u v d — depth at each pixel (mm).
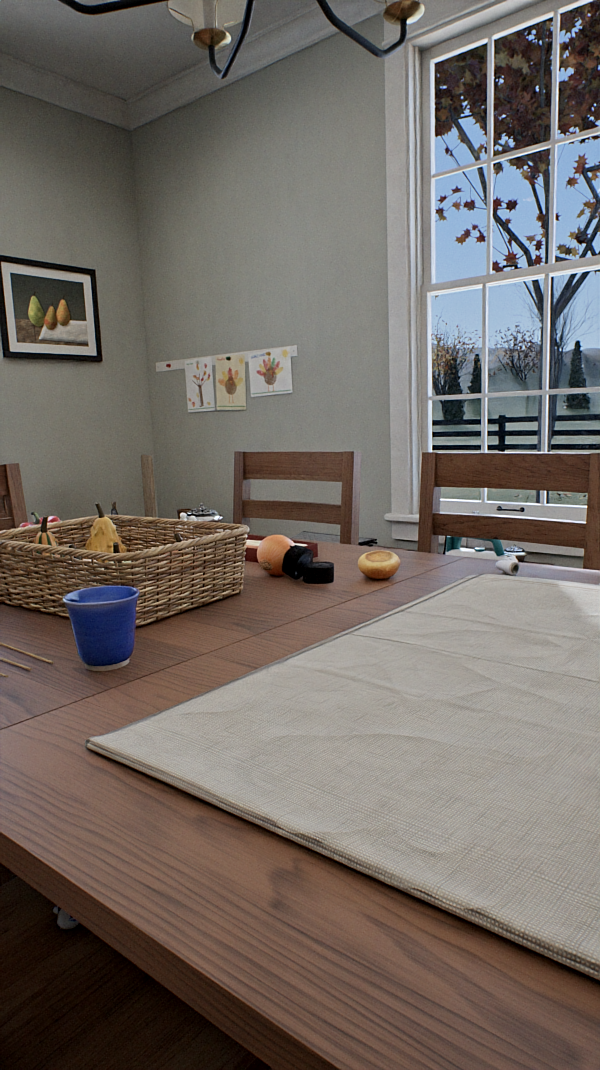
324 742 583
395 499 3121
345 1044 313
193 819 495
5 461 3489
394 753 560
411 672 732
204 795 509
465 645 811
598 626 864
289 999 339
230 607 1054
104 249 3822
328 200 3135
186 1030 682
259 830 479
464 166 2820
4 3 2863
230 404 3706
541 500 2784
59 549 982
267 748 575
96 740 599
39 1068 648
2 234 3390
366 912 396
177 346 3911
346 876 428
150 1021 694
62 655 862
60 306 3637
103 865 447
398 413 3046
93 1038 677
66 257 3655
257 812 478
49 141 3535
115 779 555
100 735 615
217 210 3569
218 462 3839
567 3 2486
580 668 727
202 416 3866
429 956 362
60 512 3742
